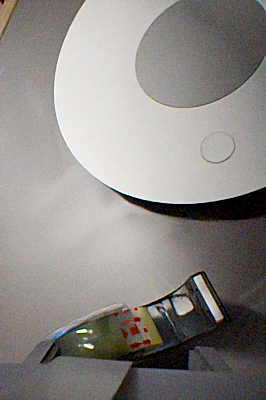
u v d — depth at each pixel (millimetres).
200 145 237
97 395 51
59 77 295
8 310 301
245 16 238
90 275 275
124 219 270
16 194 315
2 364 76
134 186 252
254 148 223
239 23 239
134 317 203
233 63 237
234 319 229
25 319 292
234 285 232
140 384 63
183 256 248
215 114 236
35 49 332
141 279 258
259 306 224
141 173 251
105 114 271
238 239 235
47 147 309
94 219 280
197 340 236
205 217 246
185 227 250
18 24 345
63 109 288
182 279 246
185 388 61
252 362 221
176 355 240
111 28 281
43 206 302
